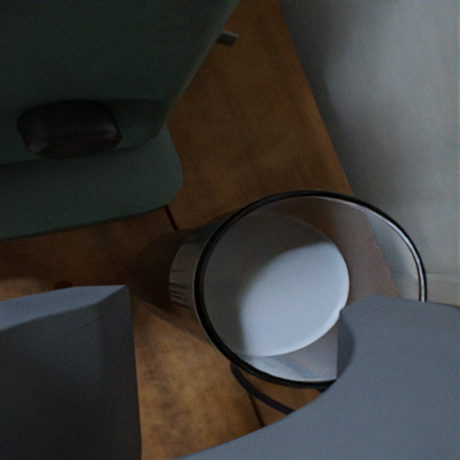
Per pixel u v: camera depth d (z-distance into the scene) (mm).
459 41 212
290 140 283
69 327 82
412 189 269
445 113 231
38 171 197
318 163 288
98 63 110
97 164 204
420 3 222
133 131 174
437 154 244
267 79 281
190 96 267
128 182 207
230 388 262
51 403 80
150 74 123
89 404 90
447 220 257
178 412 253
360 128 287
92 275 244
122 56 109
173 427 252
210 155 268
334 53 283
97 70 114
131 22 95
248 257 159
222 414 260
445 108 230
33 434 78
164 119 176
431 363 56
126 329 111
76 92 125
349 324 71
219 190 268
